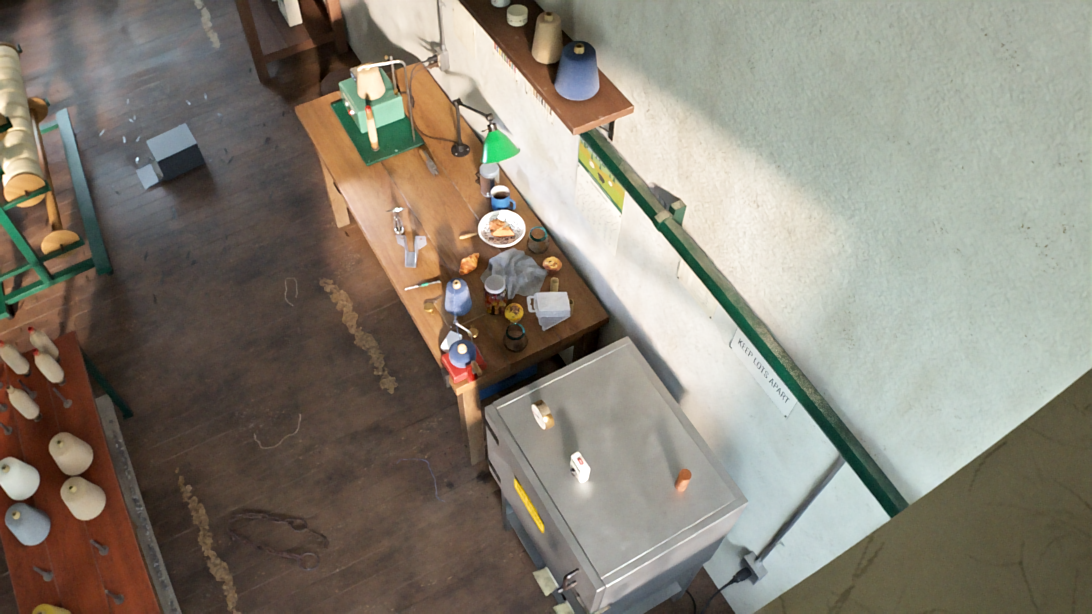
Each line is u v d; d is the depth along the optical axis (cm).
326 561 362.8
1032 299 146.3
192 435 394.8
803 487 255.8
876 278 185.5
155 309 435.5
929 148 154.9
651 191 265.8
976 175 147.0
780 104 190.4
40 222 468.3
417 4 395.1
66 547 288.7
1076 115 122.3
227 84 537.8
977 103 139.8
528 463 264.1
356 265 455.2
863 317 195.6
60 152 501.2
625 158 272.2
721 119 214.5
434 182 375.4
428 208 366.6
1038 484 7.2
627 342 290.1
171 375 413.1
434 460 392.2
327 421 401.8
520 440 268.2
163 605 326.6
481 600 355.5
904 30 147.8
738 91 202.7
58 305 435.1
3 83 408.3
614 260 315.0
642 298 306.6
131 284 444.4
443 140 390.2
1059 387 148.0
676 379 309.4
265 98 530.0
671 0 210.9
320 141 388.7
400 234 357.4
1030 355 151.9
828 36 166.6
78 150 481.0
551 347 330.9
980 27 132.1
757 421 265.8
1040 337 147.9
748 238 227.0
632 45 237.9
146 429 395.6
